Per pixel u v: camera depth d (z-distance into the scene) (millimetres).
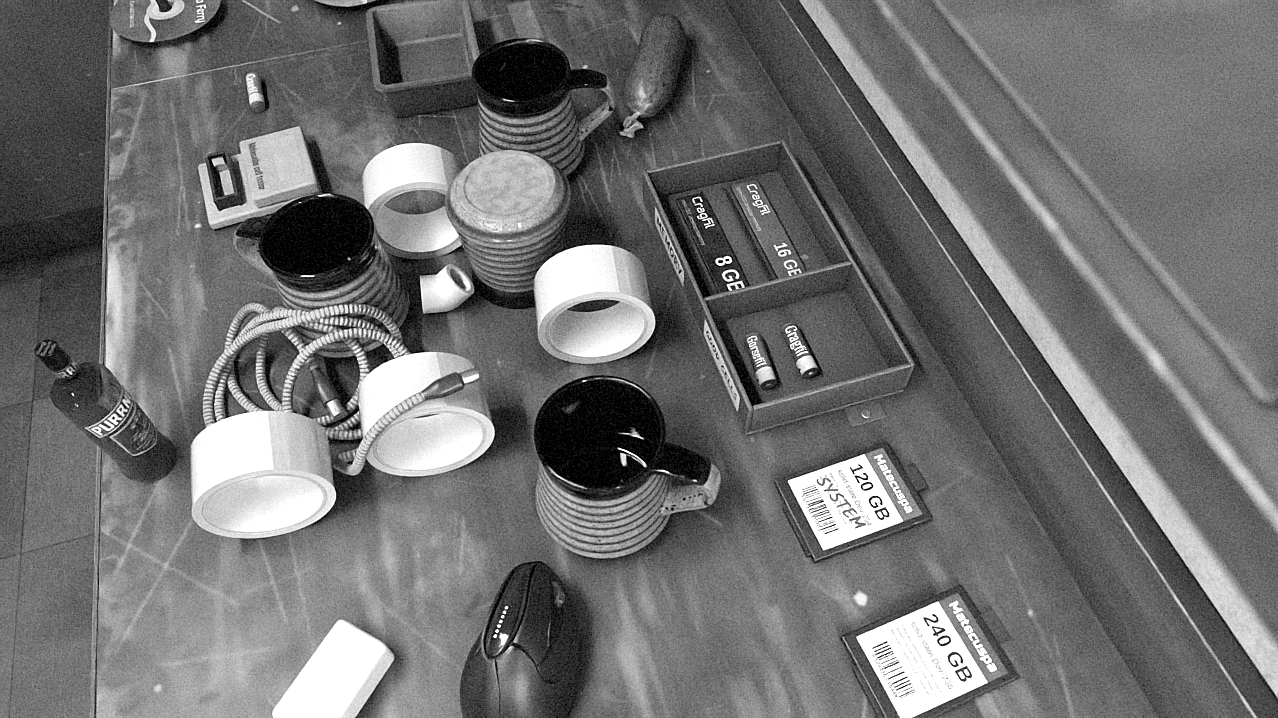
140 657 626
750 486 697
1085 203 190
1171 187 187
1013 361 657
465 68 975
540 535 675
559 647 584
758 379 736
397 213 836
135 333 783
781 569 659
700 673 618
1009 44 214
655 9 1036
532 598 585
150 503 692
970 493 692
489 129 827
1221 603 516
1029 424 657
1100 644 627
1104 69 209
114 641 633
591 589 651
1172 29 217
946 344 744
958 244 714
